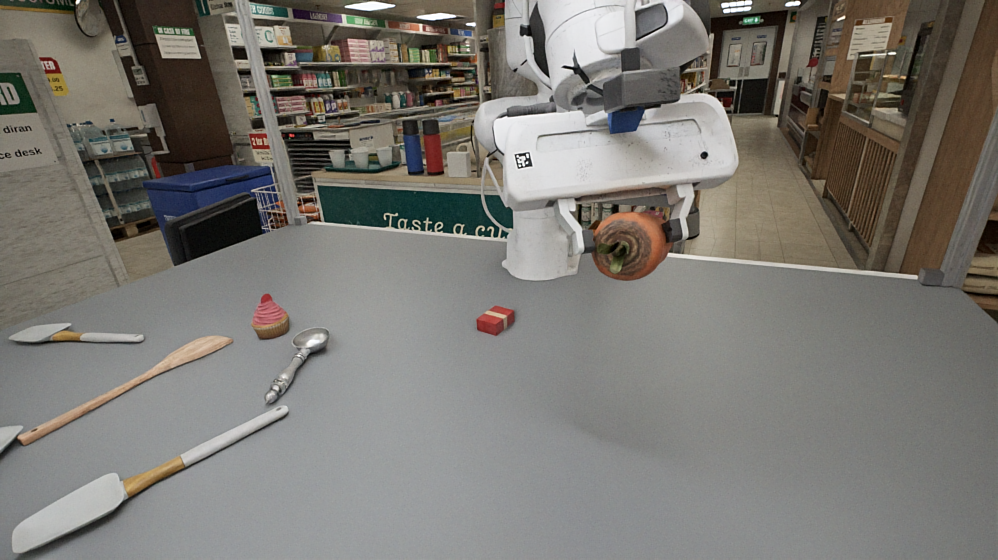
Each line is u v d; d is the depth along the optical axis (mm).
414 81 8906
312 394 692
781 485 494
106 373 780
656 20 344
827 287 916
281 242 1409
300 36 6690
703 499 484
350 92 7576
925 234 2370
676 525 458
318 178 2356
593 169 379
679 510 474
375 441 592
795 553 425
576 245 384
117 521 502
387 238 1383
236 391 711
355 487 526
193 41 3359
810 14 8515
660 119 389
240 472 557
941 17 2202
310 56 6405
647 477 514
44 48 4287
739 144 7694
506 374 710
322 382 719
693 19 344
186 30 3307
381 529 474
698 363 707
